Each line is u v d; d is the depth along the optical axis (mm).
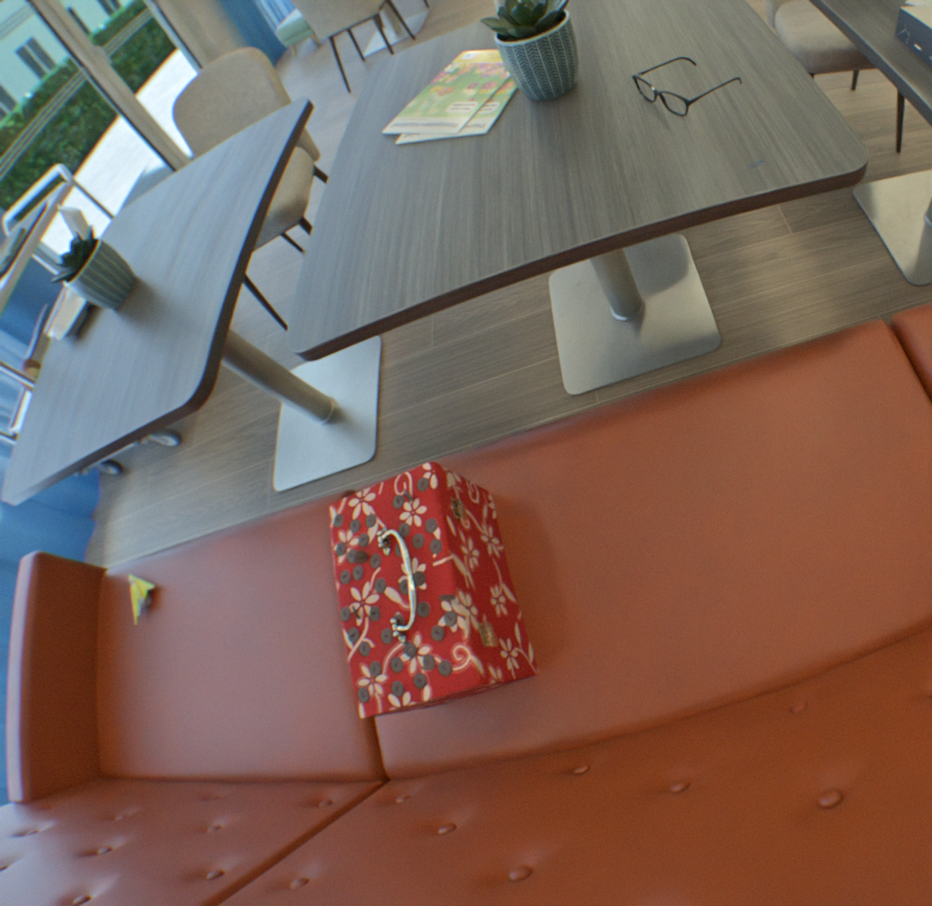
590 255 617
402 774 524
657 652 637
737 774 420
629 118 719
